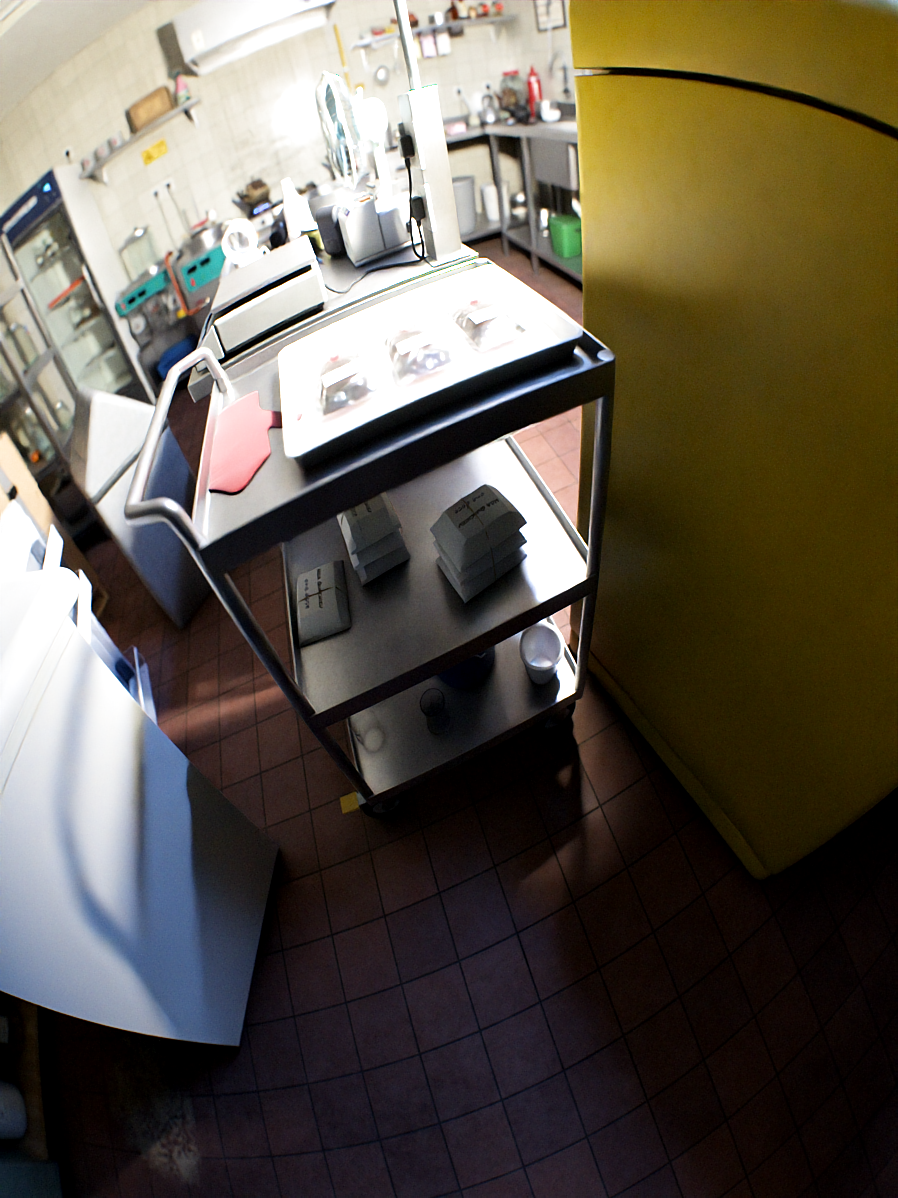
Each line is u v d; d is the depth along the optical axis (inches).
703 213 16.46
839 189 9.89
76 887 19.73
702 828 36.61
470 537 29.82
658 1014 28.58
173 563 62.43
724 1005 26.89
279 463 22.77
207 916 31.58
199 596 68.04
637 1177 20.53
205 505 22.14
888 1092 13.97
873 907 25.02
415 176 30.24
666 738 39.05
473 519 30.63
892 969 20.62
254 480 22.48
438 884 40.30
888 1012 18.56
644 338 23.96
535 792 43.37
